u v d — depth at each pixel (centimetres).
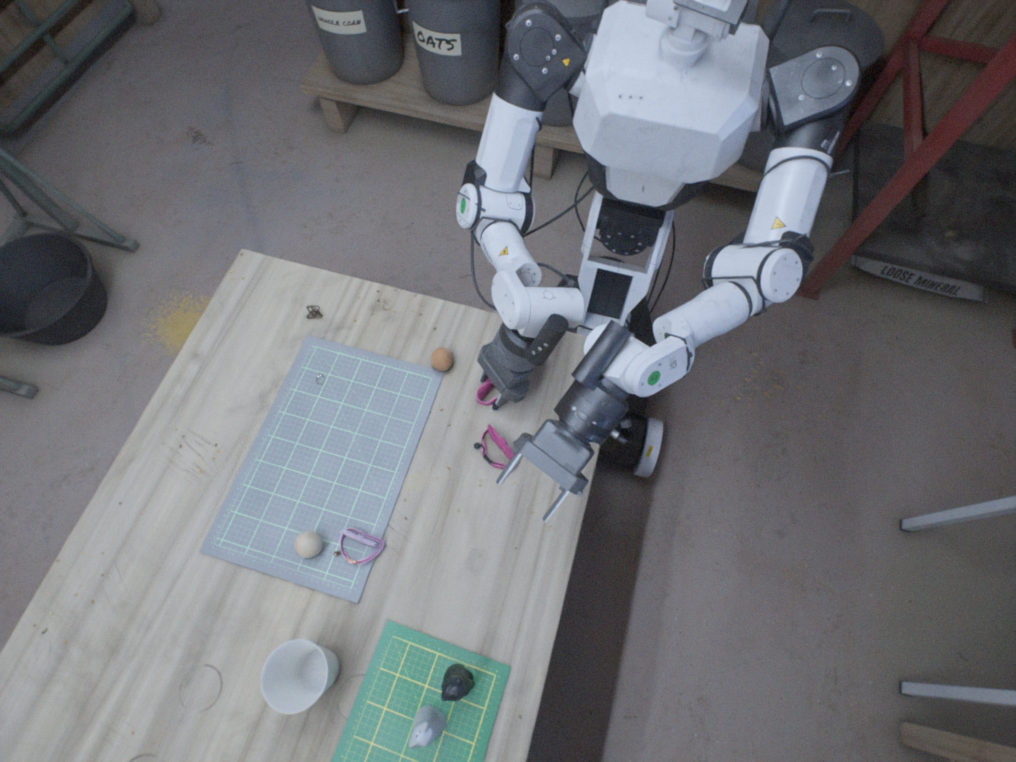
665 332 80.8
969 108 139.5
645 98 79.4
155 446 103.0
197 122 253.4
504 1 220.8
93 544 95.5
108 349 204.6
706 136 80.5
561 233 229.4
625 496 184.5
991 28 182.1
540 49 81.1
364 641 89.9
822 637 167.4
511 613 92.0
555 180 241.4
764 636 167.4
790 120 78.0
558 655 164.6
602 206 108.7
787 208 80.3
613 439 170.8
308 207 233.4
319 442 103.3
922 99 208.8
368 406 106.4
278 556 94.8
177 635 89.8
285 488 99.7
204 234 226.9
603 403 74.9
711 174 87.4
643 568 175.1
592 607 170.2
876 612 170.5
